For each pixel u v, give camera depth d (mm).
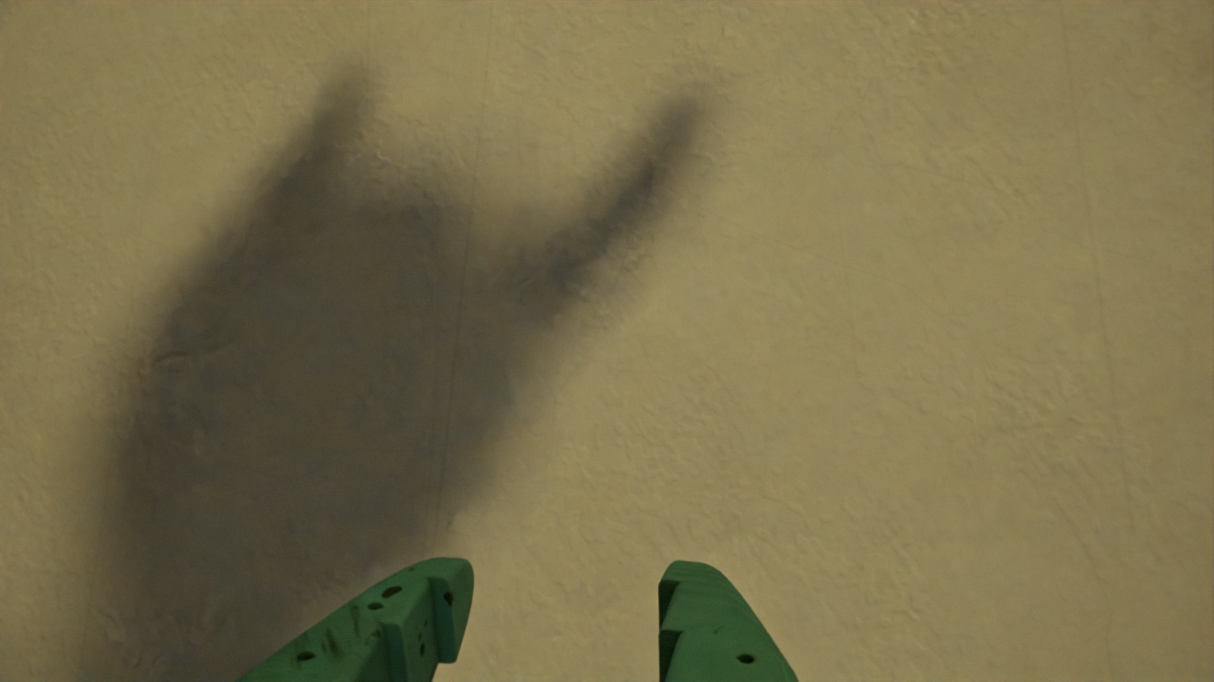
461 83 204
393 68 207
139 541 194
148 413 199
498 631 178
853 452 175
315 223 202
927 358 176
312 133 207
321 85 209
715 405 181
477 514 184
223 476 194
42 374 205
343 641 99
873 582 170
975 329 176
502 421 187
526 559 180
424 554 184
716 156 191
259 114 210
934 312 178
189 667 187
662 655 101
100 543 195
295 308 199
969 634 165
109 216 211
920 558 169
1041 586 165
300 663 96
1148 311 172
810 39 193
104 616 192
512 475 184
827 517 173
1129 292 173
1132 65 181
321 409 193
